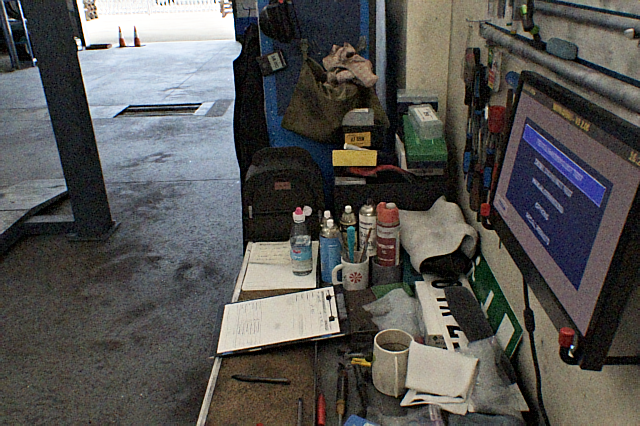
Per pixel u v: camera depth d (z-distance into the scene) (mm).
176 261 3592
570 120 800
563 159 808
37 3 3346
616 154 674
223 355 1365
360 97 1889
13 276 3505
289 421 1170
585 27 826
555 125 847
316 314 1452
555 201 820
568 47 846
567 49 847
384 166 1704
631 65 703
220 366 1339
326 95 1784
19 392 2540
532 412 1141
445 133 1922
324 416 1157
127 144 6023
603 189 693
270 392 1251
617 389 790
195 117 6979
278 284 1663
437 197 1682
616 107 742
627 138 647
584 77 777
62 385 2568
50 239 3965
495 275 1369
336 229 1600
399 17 1983
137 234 3980
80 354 2767
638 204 613
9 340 2899
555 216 815
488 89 1349
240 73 2007
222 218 4171
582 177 748
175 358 2705
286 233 1919
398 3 2000
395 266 1577
